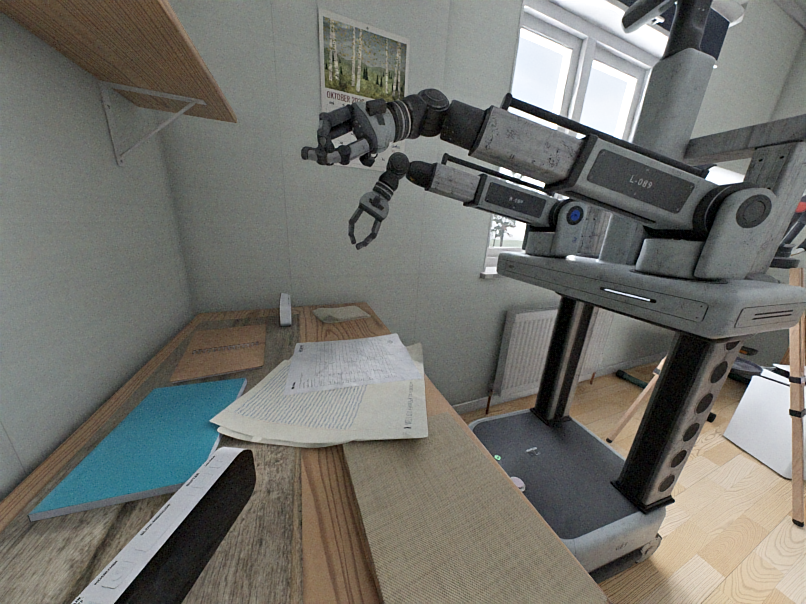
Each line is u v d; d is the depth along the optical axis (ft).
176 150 2.354
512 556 0.784
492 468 1.069
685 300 1.499
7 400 1.006
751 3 4.622
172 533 0.653
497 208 2.454
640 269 1.825
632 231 2.177
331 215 3.006
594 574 2.357
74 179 1.371
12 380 1.027
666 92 1.927
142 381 1.591
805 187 1.758
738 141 1.837
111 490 0.927
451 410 1.478
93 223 1.481
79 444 1.146
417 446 1.157
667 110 1.930
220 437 1.200
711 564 2.768
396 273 3.528
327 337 2.320
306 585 0.741
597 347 5.435
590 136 1.440
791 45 5.438
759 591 2.573
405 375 1.781
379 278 3.456
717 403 5.508
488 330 4.497
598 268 2.009
